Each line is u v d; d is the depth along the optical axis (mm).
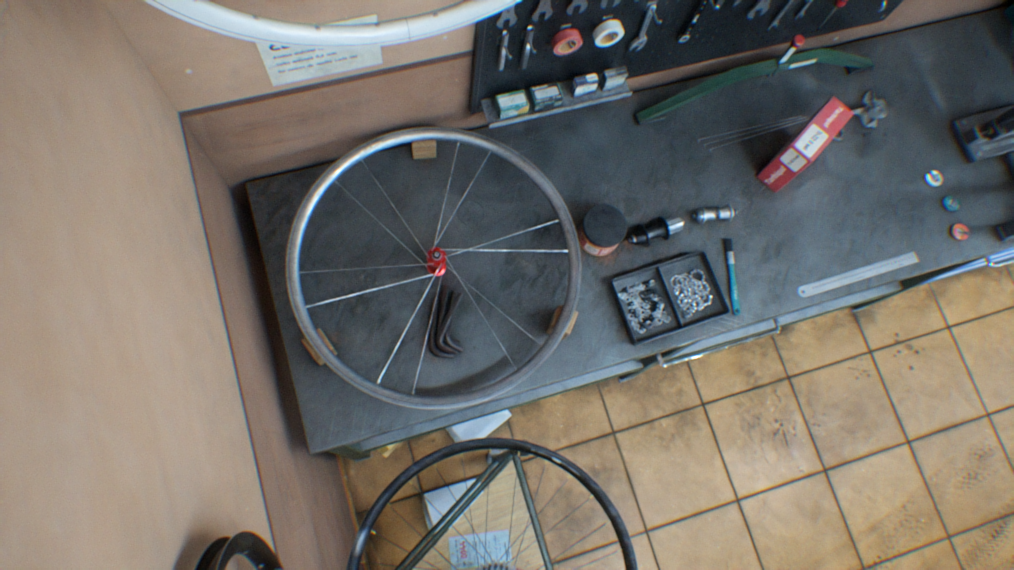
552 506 2383
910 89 1884
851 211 1775
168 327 922
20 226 598
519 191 1702
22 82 680
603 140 1758
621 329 1639
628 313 1647
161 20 1097
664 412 2501
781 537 2430
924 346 2660
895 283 2383
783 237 1739
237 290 1431
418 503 2344
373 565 2282
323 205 1645
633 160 1752
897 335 2661
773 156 1793
